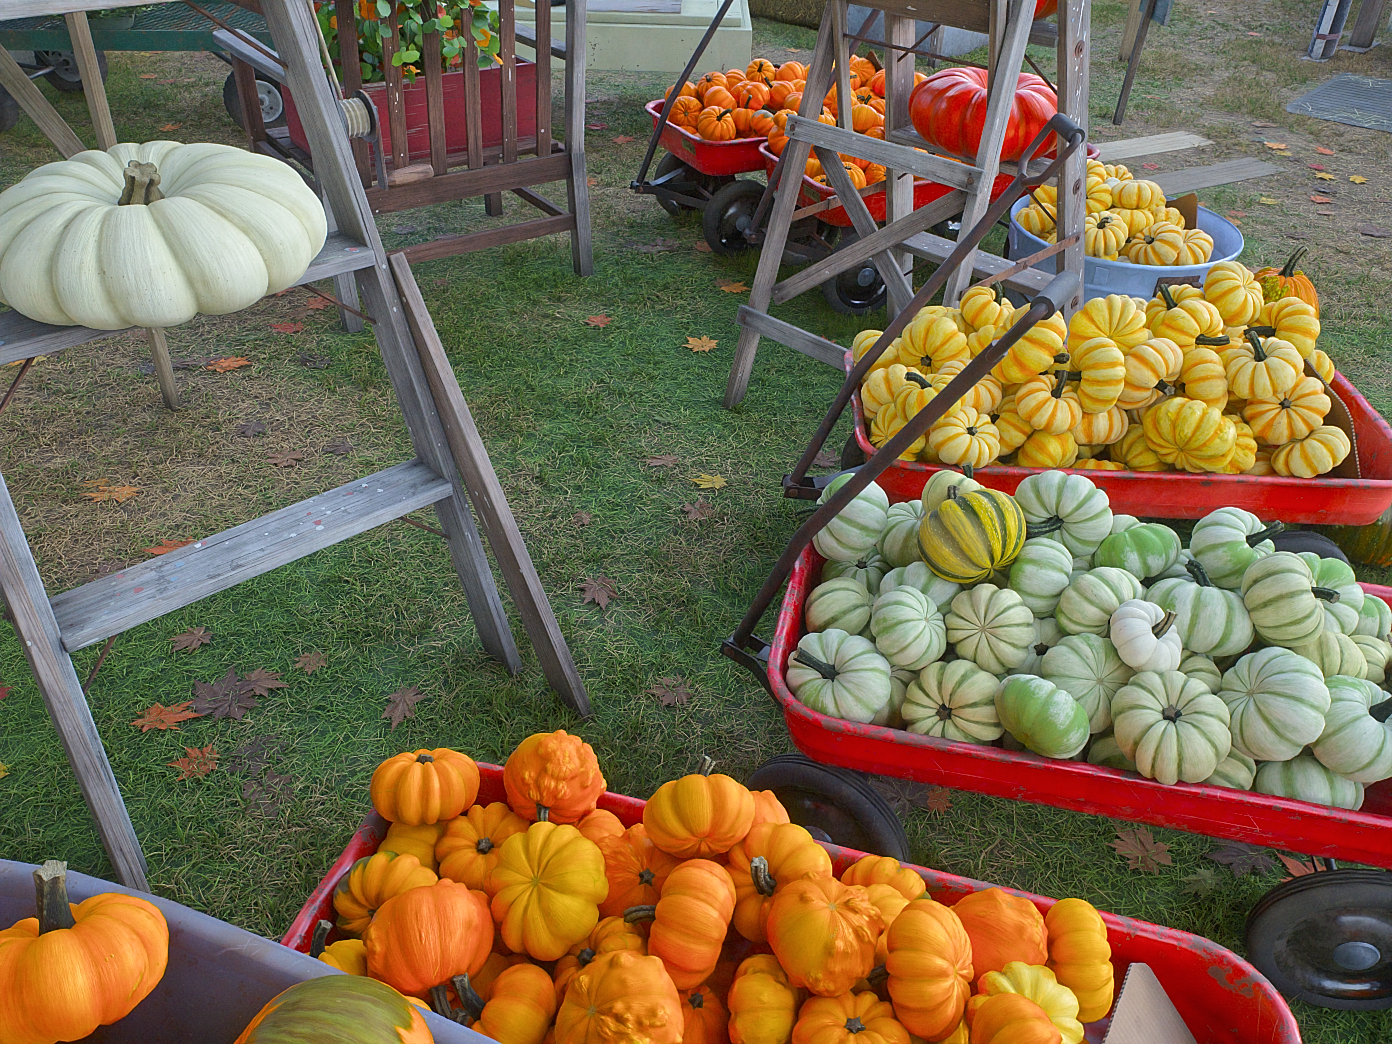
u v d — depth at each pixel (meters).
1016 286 2.481
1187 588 1.263
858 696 1.264
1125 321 1.737
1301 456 1.679
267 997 0.619
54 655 1.358
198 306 1.277
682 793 0.966
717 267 3.173
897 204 2.612
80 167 1.334
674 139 3.140
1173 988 1.057
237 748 1.650
